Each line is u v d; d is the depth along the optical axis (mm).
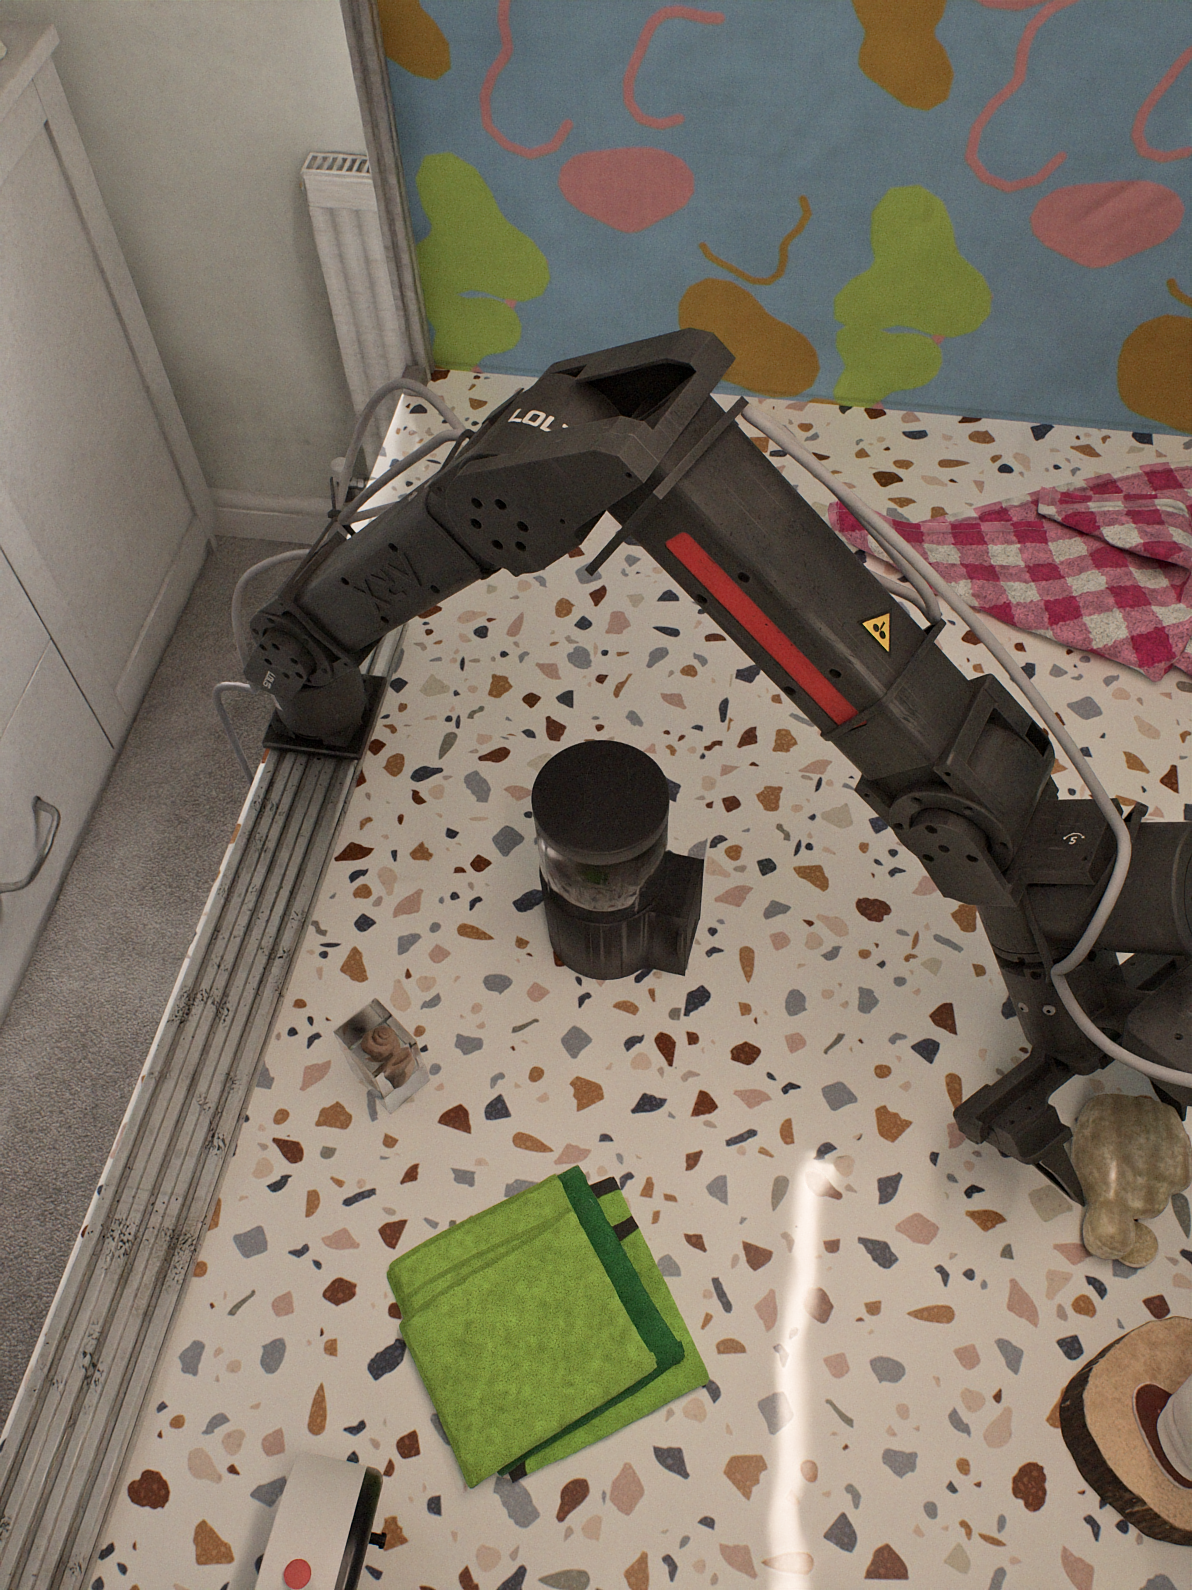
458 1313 698
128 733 2037
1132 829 599
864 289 1019
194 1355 713
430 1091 791
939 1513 659
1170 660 918
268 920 837
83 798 1857
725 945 837
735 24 876
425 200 1023
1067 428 1087
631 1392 681
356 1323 719
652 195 986
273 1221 751
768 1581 646
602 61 911
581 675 962
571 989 824
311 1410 696
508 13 896
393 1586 650
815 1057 794
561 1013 815
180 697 2077
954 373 1067
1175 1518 627
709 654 969
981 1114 678
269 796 892
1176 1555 646
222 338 1936
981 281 996
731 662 964
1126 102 872
